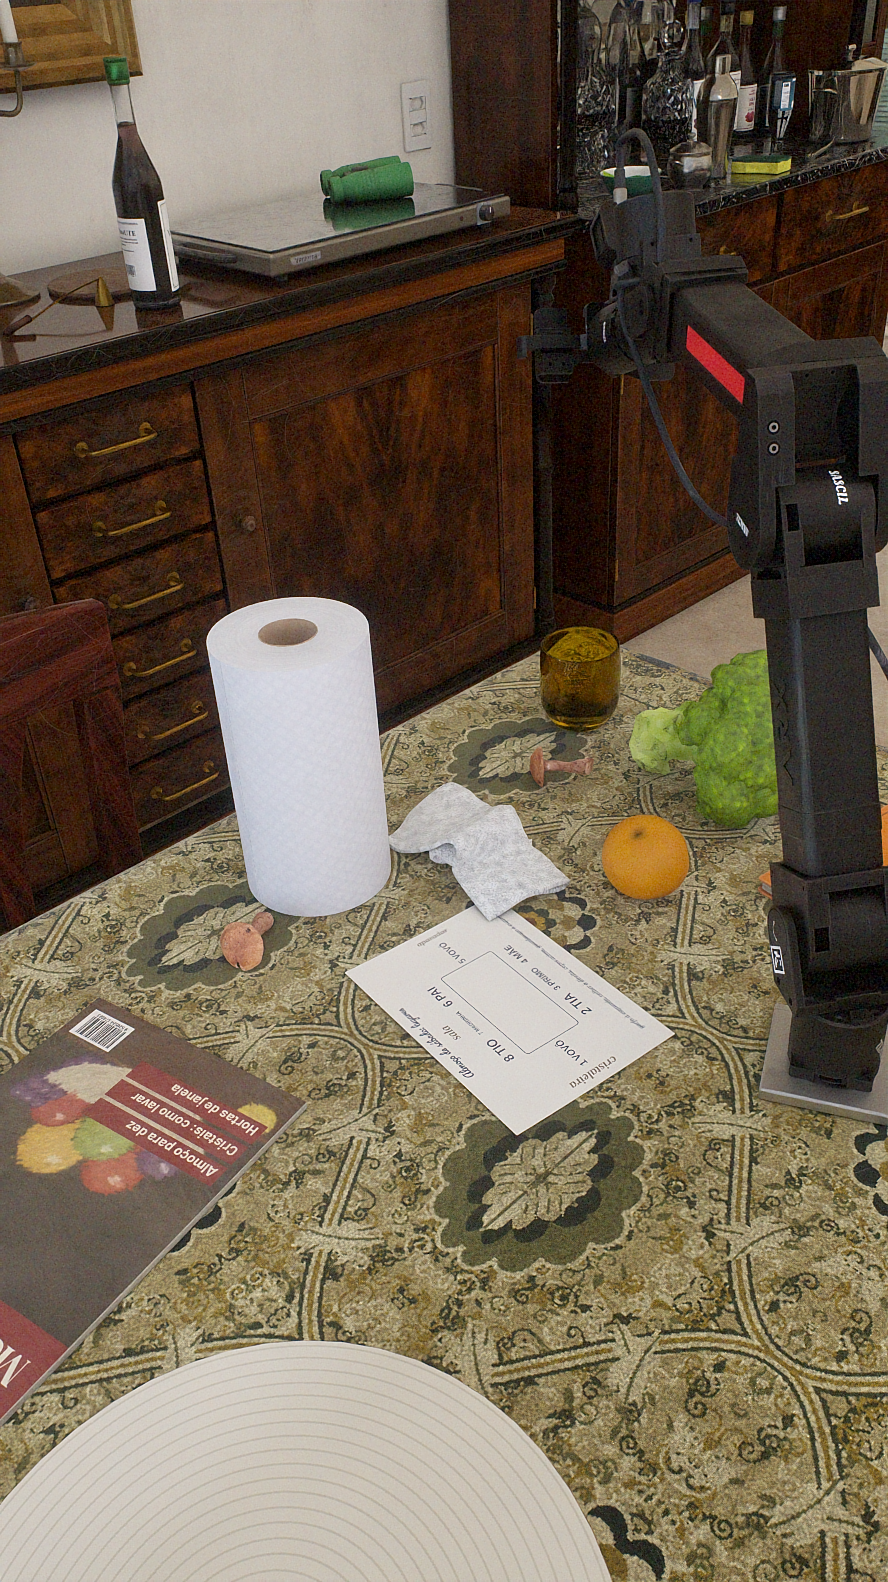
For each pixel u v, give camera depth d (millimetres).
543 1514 664
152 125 2285
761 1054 919
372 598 2448
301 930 1057
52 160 2189
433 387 2353
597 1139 864
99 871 2205
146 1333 764
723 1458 687
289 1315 768
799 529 783
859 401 769
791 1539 653
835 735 812
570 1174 841
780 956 853
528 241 2308
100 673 1296
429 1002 978
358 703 986
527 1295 771
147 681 2153
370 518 2367
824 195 2935
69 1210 832
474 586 2638
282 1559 654
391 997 984
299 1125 887
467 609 2650
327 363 2160
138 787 2225
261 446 2138
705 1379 723
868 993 843
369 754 1020
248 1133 876
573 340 1113
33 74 2056
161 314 1936
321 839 1026
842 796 818
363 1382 727
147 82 2252
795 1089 877
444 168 2761
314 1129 884
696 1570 643
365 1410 714
